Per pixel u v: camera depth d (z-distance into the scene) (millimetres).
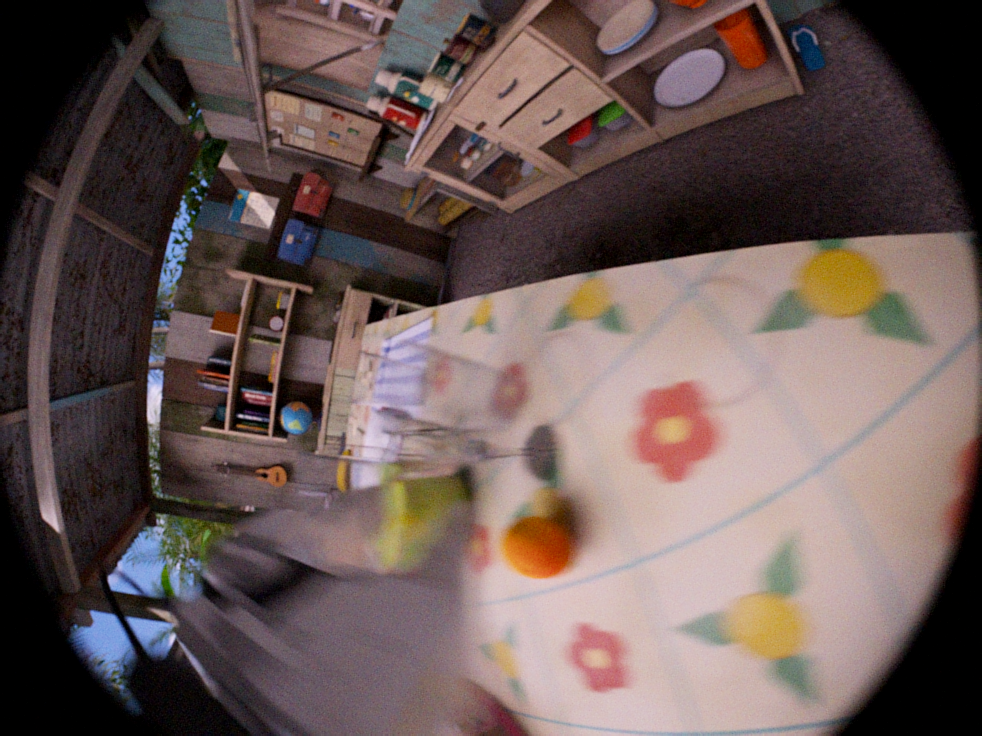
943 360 52
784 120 589
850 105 402
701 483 143
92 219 772
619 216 1185
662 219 1005
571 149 1370
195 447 1743
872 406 78
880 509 66
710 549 128
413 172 2196
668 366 174
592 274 241
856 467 79
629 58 695
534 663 202
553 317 270
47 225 531
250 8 366
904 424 64
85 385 949
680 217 941
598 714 140
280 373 2006
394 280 2482
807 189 563
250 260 1887
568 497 220
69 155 524
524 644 217
